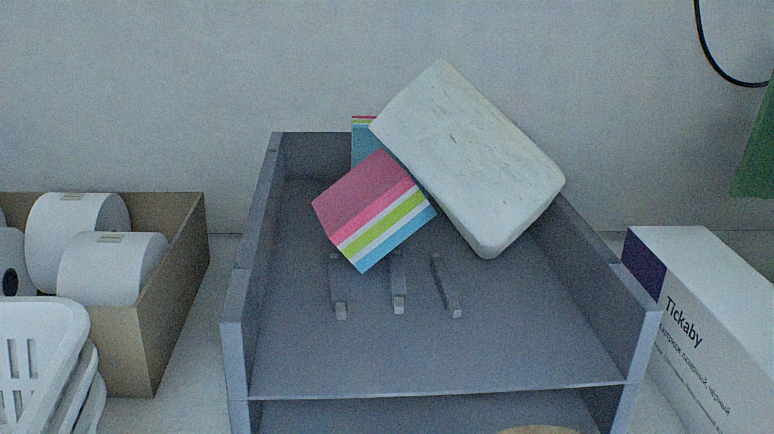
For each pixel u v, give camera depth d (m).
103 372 0.399
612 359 0.381
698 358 0.389
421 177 0.419
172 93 0.668
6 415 0.297
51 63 0.639
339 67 0.674
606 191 0.772
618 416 0.373
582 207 0.779
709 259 0.444
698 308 0.391
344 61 0.672
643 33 0.686
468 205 0.409
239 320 0.317
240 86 0.673
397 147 0.424
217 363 0.451
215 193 0.725
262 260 0.425
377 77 0.683
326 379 0.355
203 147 0.699
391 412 0.408
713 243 0.470
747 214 0.810
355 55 0.670
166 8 0.628
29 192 0.546
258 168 0.716
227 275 0.569
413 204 0.458
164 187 0.715
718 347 0.367
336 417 0.401
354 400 0.417
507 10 0.663
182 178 0.713
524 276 0.475
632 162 0.758
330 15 0.648
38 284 0.478
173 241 0.468
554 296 0.449
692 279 0.415
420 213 0.463
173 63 0.654
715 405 0.367
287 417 0.399
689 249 0.458
